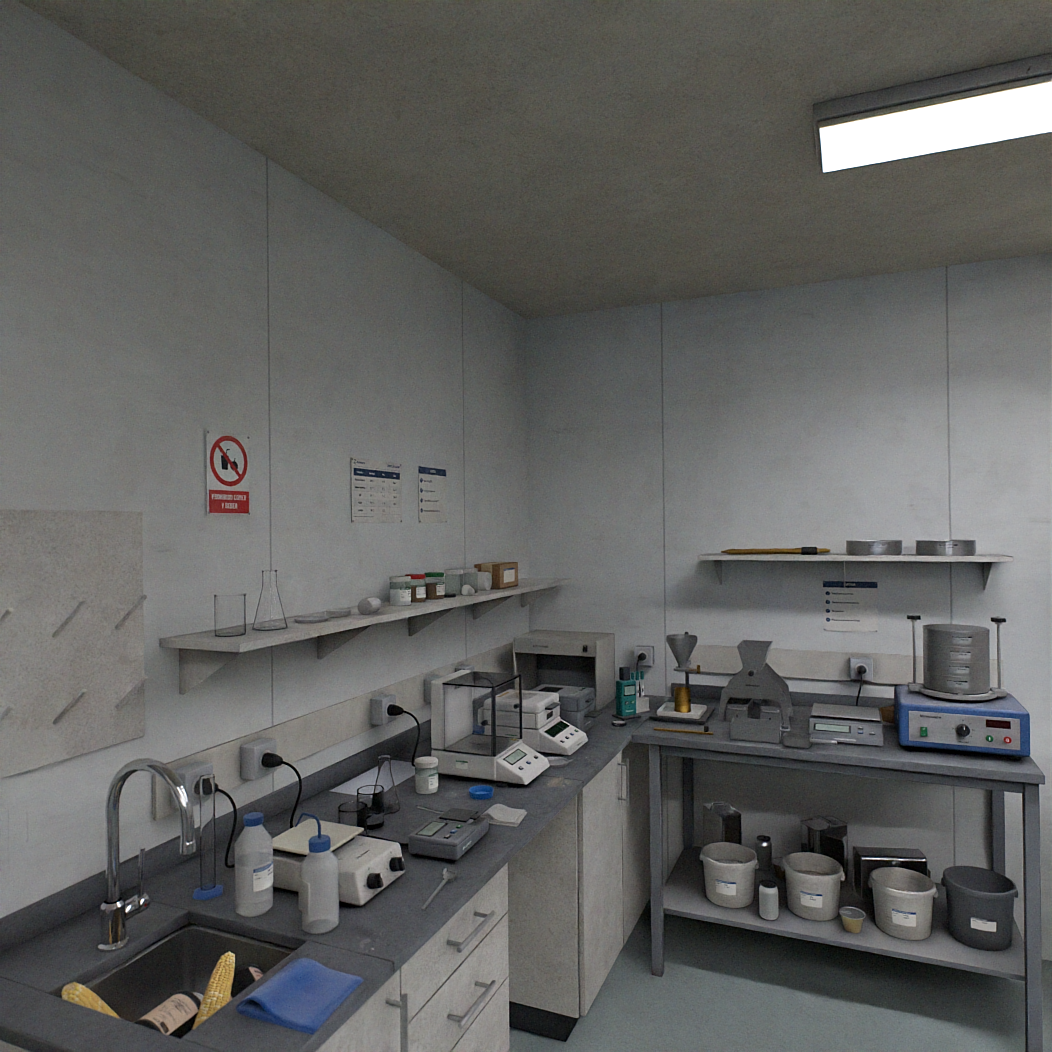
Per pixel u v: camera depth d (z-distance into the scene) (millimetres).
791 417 3296
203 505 1888
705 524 3440
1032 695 2950
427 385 2896
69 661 1543
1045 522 2933
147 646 1733
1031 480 2951
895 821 3138
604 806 2674
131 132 1710
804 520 3275
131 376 1703
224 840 1916
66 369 1562
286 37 1596
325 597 2321
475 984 1750
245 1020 1214
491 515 3398
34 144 1506
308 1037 1171
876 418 3165
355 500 2459
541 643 3269
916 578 3107
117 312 1672
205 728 1885
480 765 2319
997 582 2995
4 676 1425
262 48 1632
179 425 1823
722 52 1663
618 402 3599
